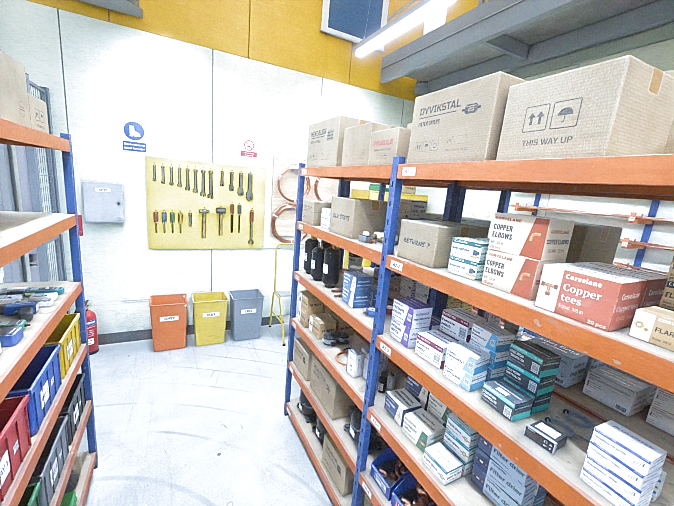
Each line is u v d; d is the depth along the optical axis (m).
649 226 2.383
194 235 3.506
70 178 1.610
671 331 0.621
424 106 1.152
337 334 2.074
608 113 0.677
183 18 3.043
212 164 3.424
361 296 1.700
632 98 0.680
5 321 1.171
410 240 1.240
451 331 1.263
